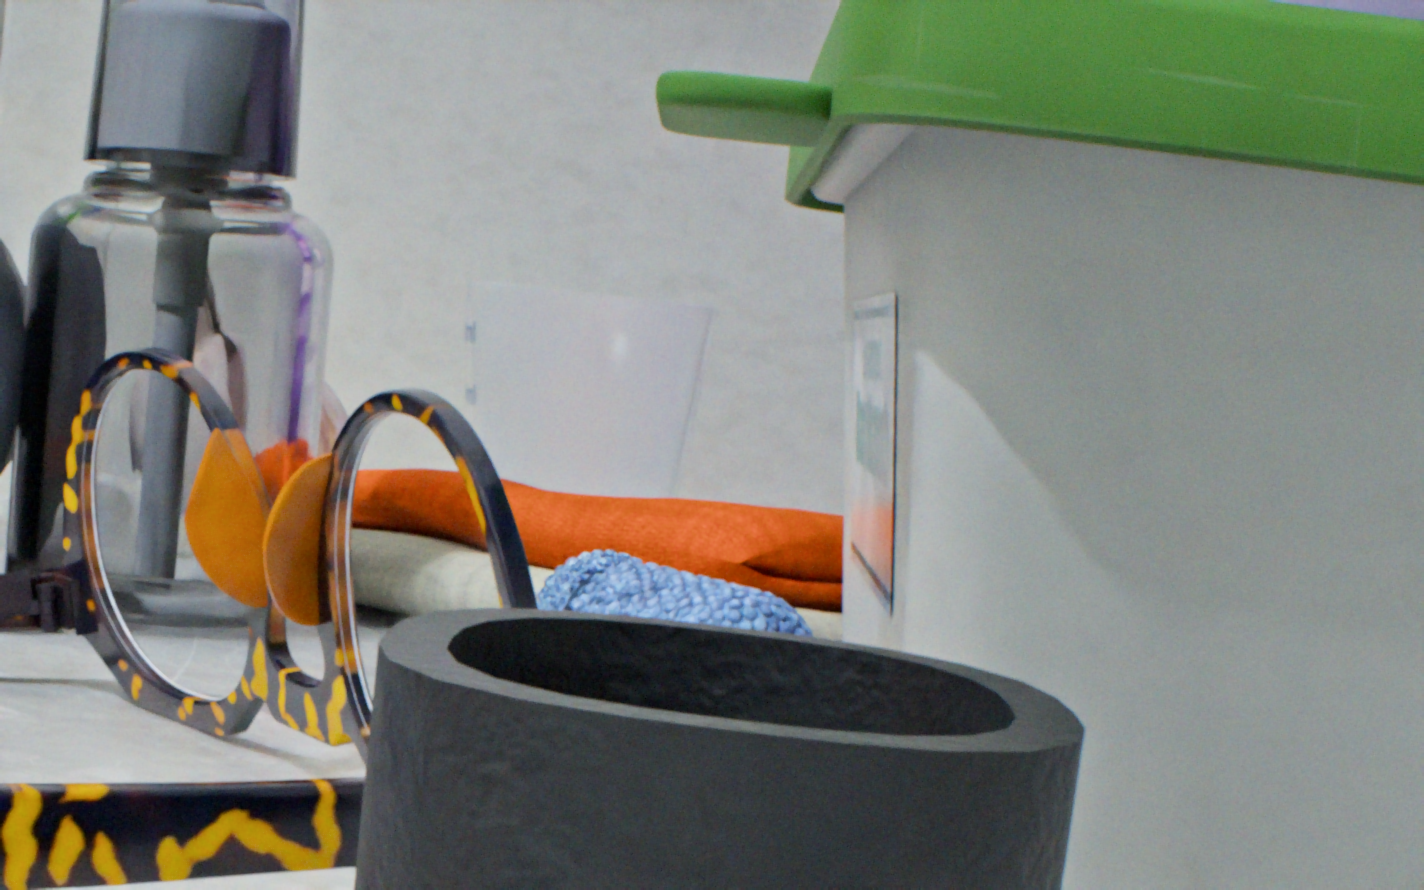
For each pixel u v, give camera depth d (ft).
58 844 0.761
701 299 2.162
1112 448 0.687
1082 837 0.718
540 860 0.466
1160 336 0.676
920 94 0.652
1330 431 0.674
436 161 2.179
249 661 1.066
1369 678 0.690
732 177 2.138
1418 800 0.697
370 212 2.197
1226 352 0.674
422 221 2.191
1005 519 0.699
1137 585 0.696
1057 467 0.691
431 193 2.185
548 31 2.143
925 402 0.711
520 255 2.182
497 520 0.827
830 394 2.157
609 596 1.210
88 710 1.159
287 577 0.977
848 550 1.069
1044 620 0.704
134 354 1.103
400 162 2.185
